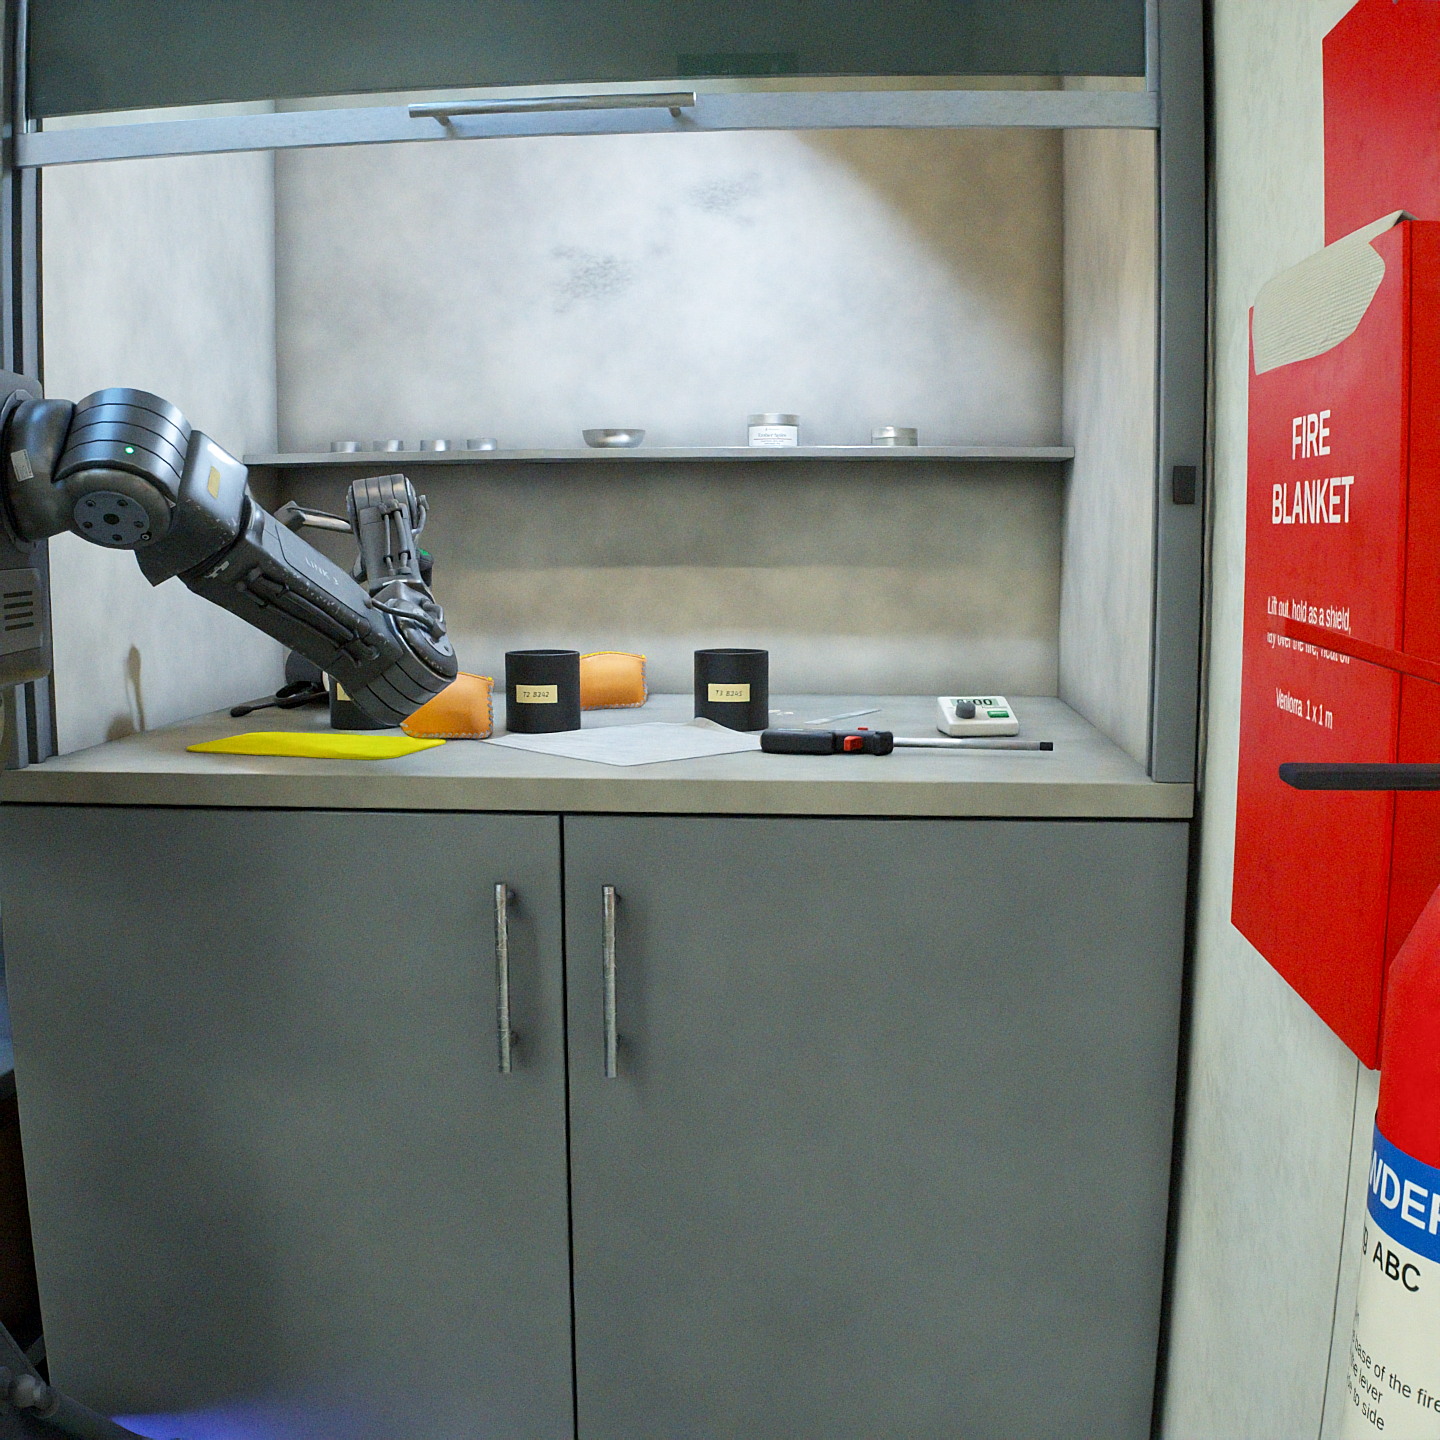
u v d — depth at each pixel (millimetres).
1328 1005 785
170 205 1724
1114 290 1574
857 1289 1407
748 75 1319
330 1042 1420
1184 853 1332
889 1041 1375
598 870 1378
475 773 1391
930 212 1977
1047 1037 1362
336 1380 1464
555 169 2010
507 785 1374
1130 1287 1385
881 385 2010
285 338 2068
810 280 2001
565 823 1375
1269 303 896
